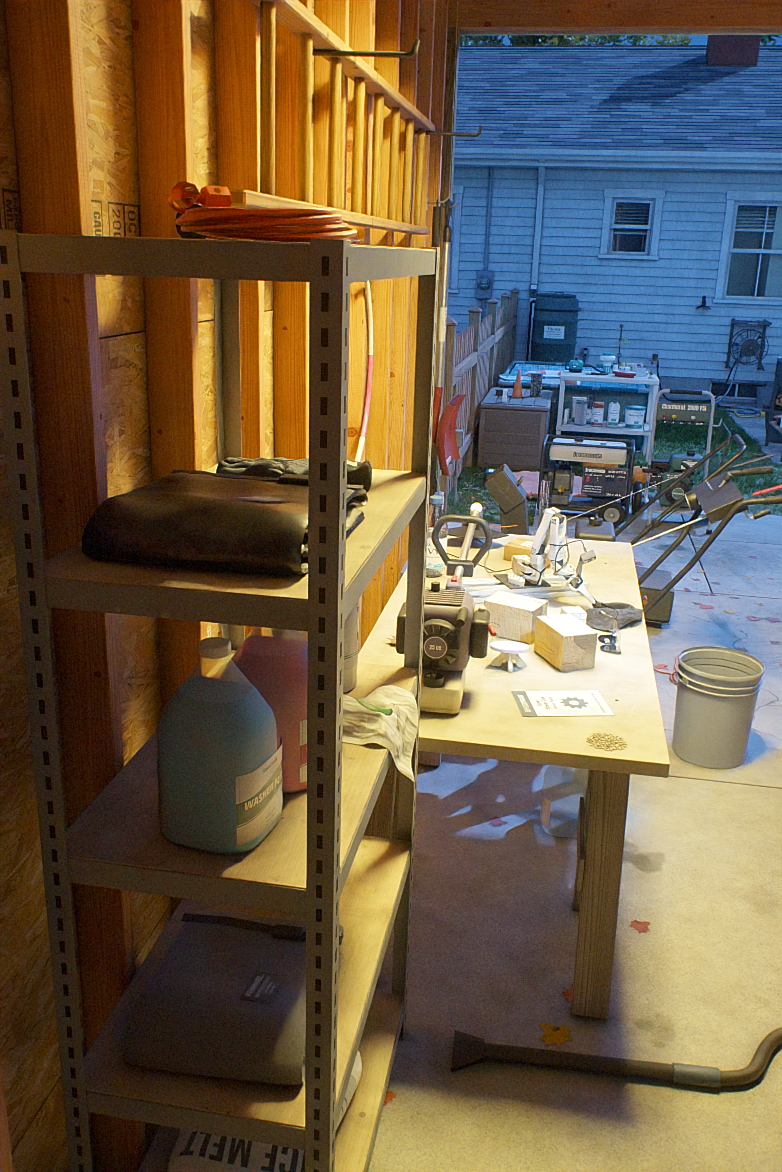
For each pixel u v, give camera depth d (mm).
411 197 3992
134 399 1813
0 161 1338
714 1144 2102
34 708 1346
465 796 3423
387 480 1888
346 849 1452
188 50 1697
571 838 3195
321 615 1231
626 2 4736
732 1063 2316
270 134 2024
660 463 6984
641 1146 2092
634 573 3405
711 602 5460
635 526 6972
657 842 3188
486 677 2526
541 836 3201
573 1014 2436
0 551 1418
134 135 1724
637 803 3413
